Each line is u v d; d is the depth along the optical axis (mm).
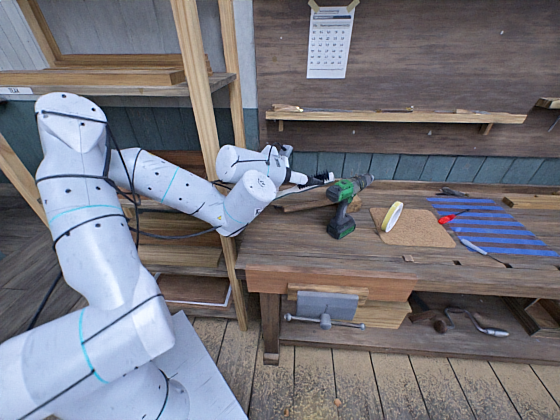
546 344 1162
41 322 1494
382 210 995
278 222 939
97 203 384
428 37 873
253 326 1467
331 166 1238
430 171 1212
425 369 1269
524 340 1178
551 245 826
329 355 1329
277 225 923
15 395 275
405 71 943
